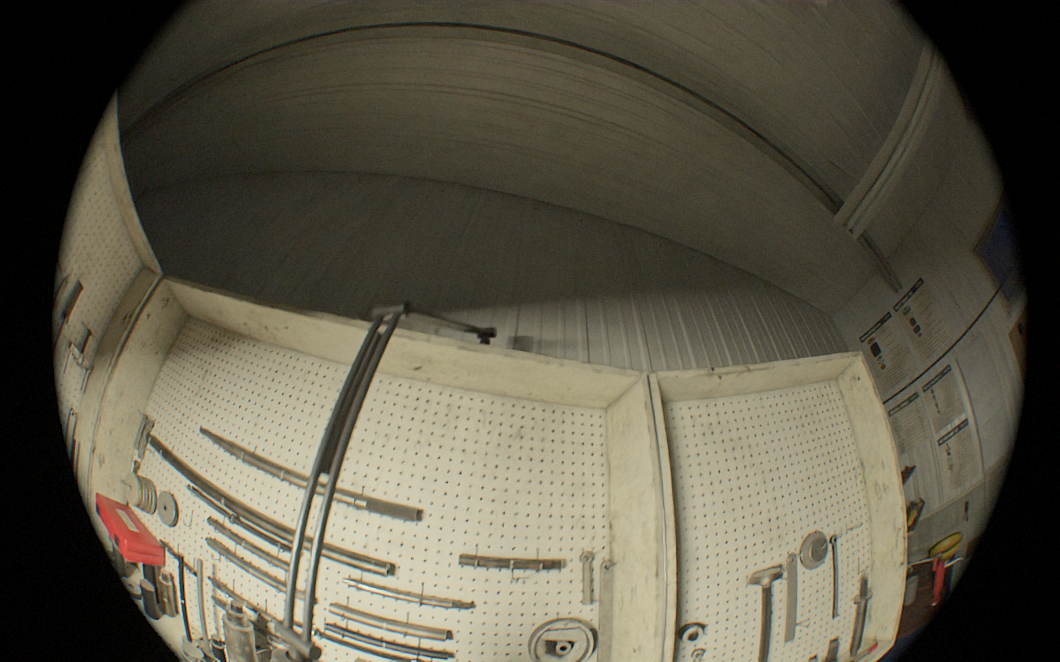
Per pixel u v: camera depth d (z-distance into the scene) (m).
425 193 1.206
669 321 1.087
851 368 0.546
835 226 1.197
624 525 0.509
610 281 1.135
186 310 0.477
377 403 0.601
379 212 1.055
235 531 0.294
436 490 0.530
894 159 0.454
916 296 0.932
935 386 0.678
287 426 0.493
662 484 0.464
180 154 0.688
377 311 0.297
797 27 0.418
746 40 0.588
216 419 0.411
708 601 0.384
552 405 0.718
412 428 0.593
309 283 0.772
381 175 1.235
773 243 1.418
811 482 0.477
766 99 0.784
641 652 0.286
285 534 0.333
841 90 0.552
